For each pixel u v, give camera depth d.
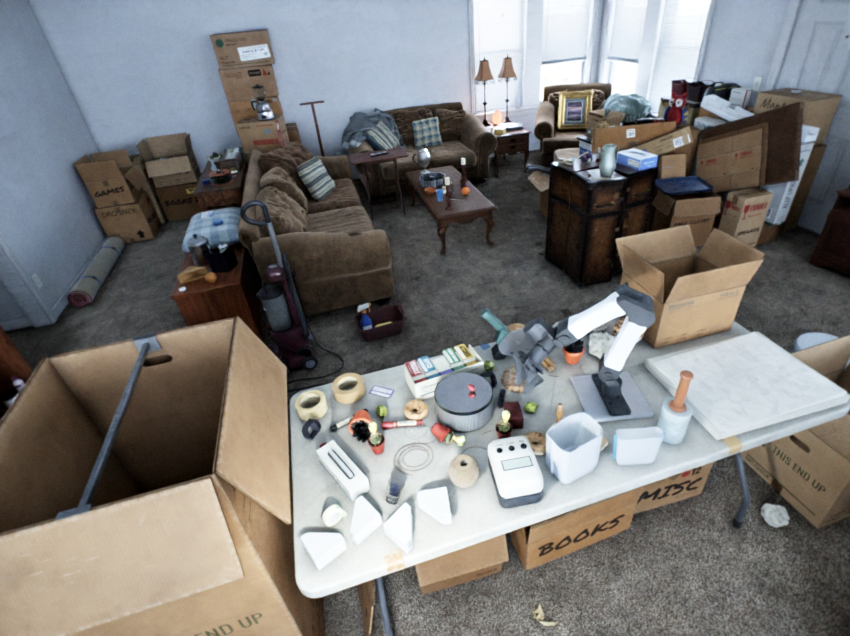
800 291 3.344
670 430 1.416
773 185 3.763
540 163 6.231
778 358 1.684
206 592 1.149
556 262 3.820
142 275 4.276
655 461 1.398
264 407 1.299
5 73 3.803
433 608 1.770
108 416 1.493
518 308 3.413
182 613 1.164
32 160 3.904
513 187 5.530
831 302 3.218
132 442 1.571
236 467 1.027
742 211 3.670
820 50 3.704
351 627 1.736
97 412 1.474
